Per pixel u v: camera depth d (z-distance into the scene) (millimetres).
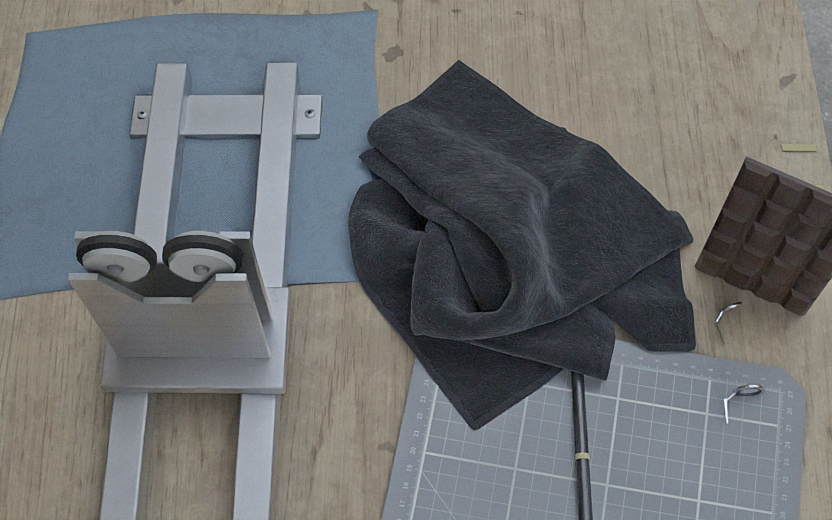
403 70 736
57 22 755
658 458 617
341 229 683
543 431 624
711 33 750
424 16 756
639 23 753
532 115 718
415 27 752
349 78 732
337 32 749
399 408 633
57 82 732
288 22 753
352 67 736
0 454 621
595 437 623
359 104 723
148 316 565
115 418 610
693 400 632
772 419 627
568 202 664
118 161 705
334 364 645
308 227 684
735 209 599
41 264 673
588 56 741
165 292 592
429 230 647
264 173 678
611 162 679
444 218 645
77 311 660
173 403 635
